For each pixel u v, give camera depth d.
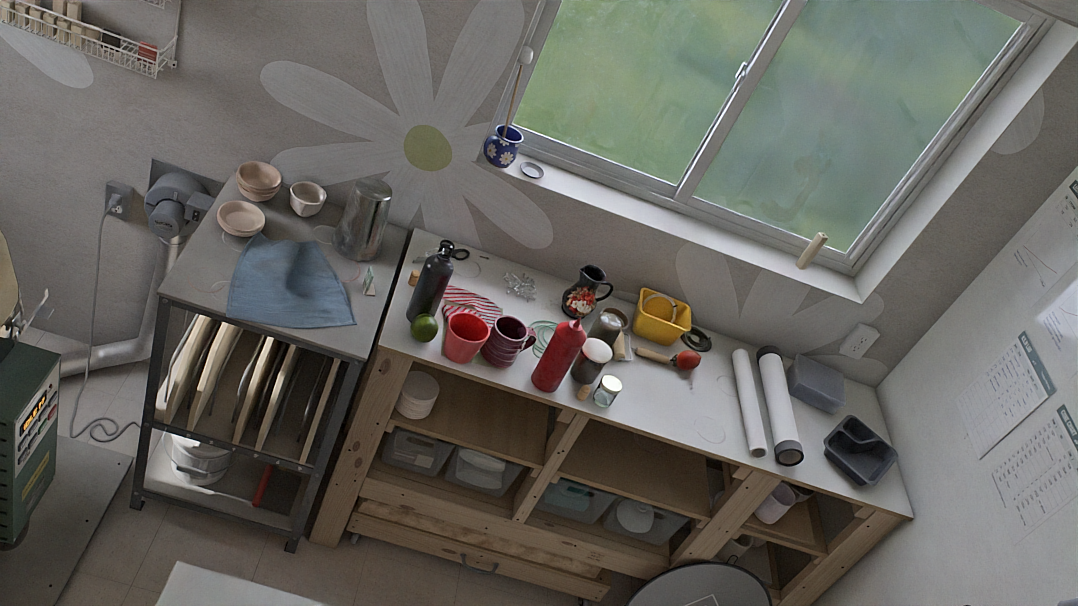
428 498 2.609
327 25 2.245
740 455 2.403
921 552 2.413
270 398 2.590
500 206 2.545
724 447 2.404
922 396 2.630
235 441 2.426
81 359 2.882
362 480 2.578
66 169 2.580
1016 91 2.286
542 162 2.587
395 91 2.344
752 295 2.675
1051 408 2.143
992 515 2.212
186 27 2.278
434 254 2.192
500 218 2.571
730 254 2.594
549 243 2.612
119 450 2.781
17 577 2.360
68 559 2.441
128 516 2.638
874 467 2.570
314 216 2.505
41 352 1.906
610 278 2.676
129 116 2.454
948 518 2.357
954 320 2.604
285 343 2.529
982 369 2.421
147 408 2.373
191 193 2.518
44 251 2.780
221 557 2.650
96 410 2.852
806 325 2.731
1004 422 2.270
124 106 2.435
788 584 2.789
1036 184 2.372
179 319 2.917
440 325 2.348
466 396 2.570
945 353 2.594
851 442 2.565
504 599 2.890
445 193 2.531
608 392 2.303
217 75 2.355
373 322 2.287
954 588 2.253
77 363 2.874
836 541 2.620
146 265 2.783
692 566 2.683
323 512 2.688
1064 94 2.211
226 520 2.741
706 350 2.679
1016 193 2.393
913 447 2.592
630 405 2.389
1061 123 2.259
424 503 2.625
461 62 2.279
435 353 2.266
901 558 2.483
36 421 1.898
